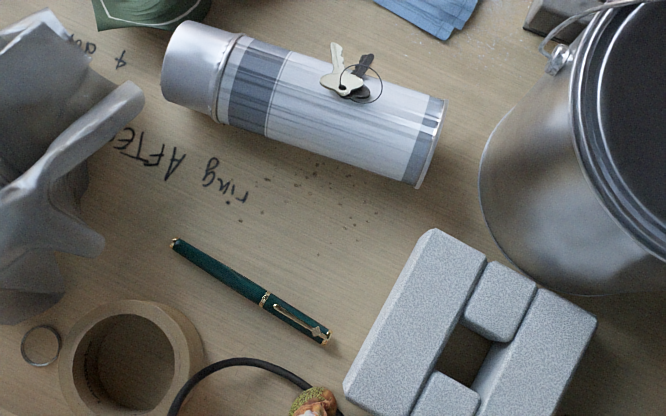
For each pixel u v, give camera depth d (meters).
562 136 0.324
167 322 0.442
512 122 0.429
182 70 0.454
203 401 0.481
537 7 0.489
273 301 0.479
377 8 0.525
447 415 0.426
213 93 0.453
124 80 0.517
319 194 0.503
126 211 0.502
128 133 0.511
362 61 0.462
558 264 0.416
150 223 0.500
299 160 0.507
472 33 0.522
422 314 0.436
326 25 0.524
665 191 0.302
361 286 0.493
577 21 0.483
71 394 0.435
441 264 0.441
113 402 0.474
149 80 0.517
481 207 0.498
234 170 0.506
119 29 0.524
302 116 0.449
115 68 0.519
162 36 0.523
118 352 0.486
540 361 0.431
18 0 0.528
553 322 0.434
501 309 0.436
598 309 0.489
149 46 0.522
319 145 0.460
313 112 0.447
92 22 0.525
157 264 0.496
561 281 0.451
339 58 0.455
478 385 0.460
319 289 0.492
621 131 0.306
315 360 0.485
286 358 0.485
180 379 0.436
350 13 0.525
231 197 0.503
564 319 0.435
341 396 0.481
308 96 0.446
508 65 0.518
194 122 0.512
